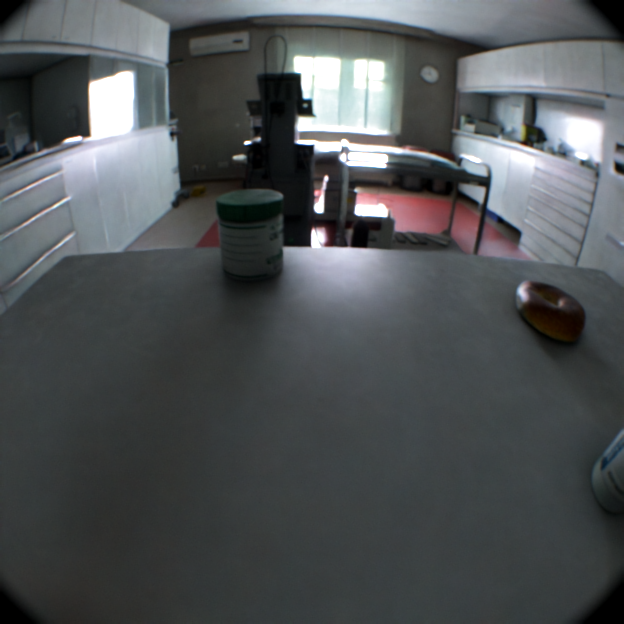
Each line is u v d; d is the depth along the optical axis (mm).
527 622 77
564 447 174
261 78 1546
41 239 1389
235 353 266
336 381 242
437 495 161
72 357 248
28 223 1256
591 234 1835
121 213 2310
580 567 93
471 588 107
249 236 336
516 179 2820
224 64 3669
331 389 235
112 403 211
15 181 1085
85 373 233
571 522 123
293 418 212
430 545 134
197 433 198
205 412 213
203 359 258
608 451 138
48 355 246
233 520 149
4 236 1057
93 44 1332
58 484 145
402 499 161
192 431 199
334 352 270
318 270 392
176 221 3080
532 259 2561
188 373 244
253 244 342
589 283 403
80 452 170
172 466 174
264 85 1561
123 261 416
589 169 1692
